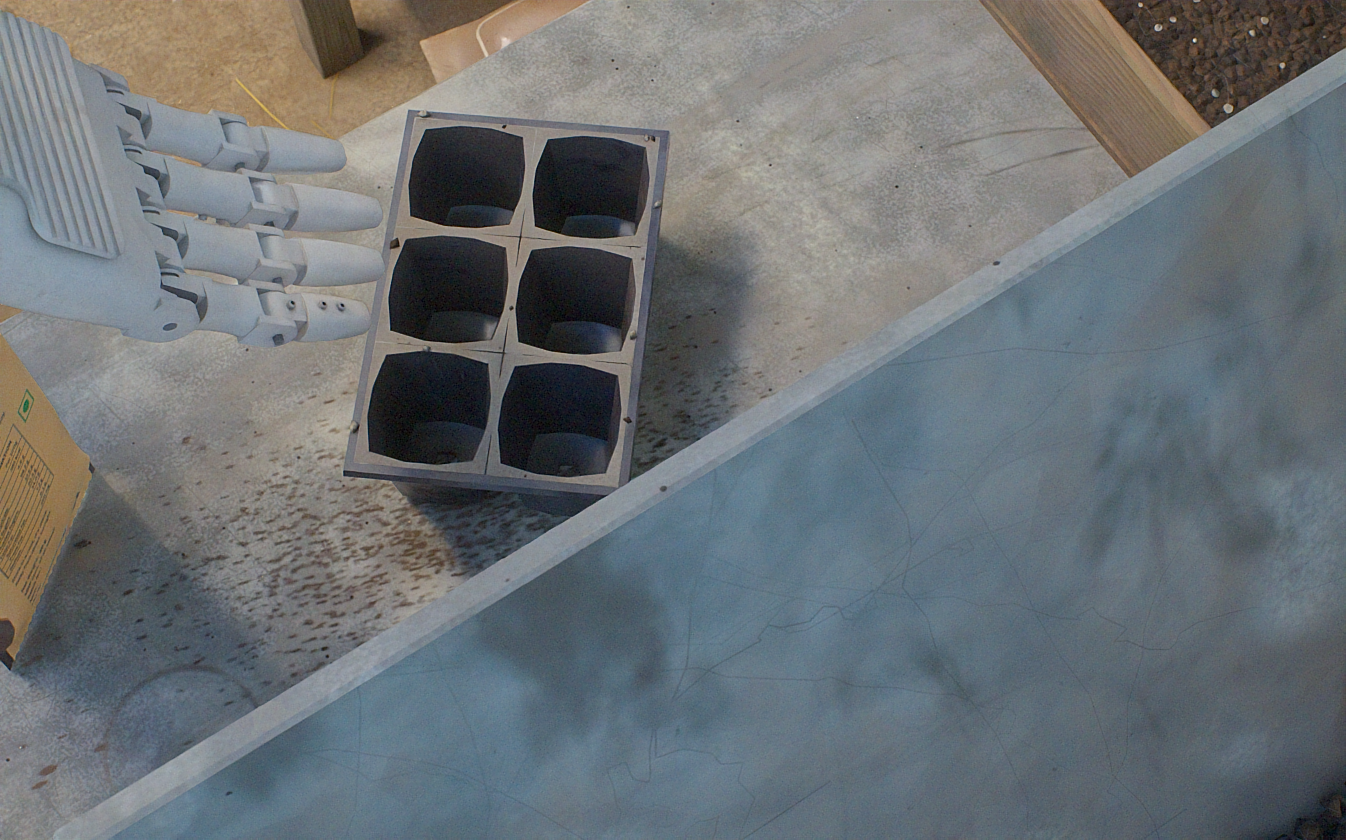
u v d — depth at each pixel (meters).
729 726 0.364
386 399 0.661
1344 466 0.416
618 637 0.339
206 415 0.701
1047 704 0.407
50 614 0.672
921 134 0.740
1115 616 0.403
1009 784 0.414
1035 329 0.351
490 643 0.326
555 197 0.706
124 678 0.663
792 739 0.374
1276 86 0.691
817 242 0.723
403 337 0.655
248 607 0.672
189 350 0.711
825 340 0.707
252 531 0.683
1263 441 0.398
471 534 0.680
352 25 1.736
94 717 0.657
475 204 0.727
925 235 0.723
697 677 0.353
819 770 0.382
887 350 0.338
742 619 0.352
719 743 0.365
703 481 0.331
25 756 0.653
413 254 0.678
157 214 0.525
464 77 0.755
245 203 0.559
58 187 0.478
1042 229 0.723
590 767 0.352
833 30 0.760
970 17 0.761
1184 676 0.425
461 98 0.752
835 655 0.368
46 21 1.811
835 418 0.338
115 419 0.701
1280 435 0.400
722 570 0.343
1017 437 0.363
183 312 0.512
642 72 0.754
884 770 0.392
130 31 1.804
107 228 0.486
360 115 1.761
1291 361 0.390
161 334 0.518
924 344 0.340
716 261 0.721
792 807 0.384
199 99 1.771
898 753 0.391
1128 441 0.378
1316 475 0.412
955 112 0.744
